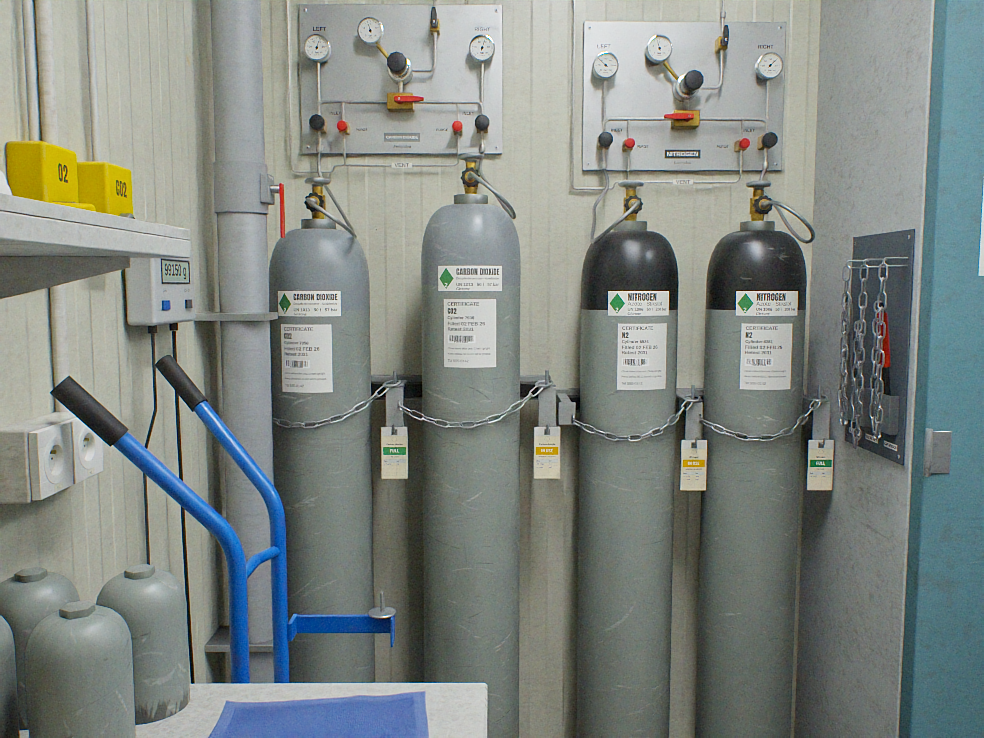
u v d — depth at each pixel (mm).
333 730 920
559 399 2123
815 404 2058
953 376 1630
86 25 1288
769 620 2044
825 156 2126
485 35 2110
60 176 1130
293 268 1911
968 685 1691
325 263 1912
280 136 2188
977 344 1625
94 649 825
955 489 1652
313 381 1928
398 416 2003
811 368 2220
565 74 2177
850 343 1910
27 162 1090
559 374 2252
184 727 933
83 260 908
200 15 1825
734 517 2035
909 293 1687
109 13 1390
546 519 2290
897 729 1754
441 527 1985
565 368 2251
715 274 2035
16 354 1117
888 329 1776
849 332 1910
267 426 1840
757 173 2205
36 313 1166
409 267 2222
